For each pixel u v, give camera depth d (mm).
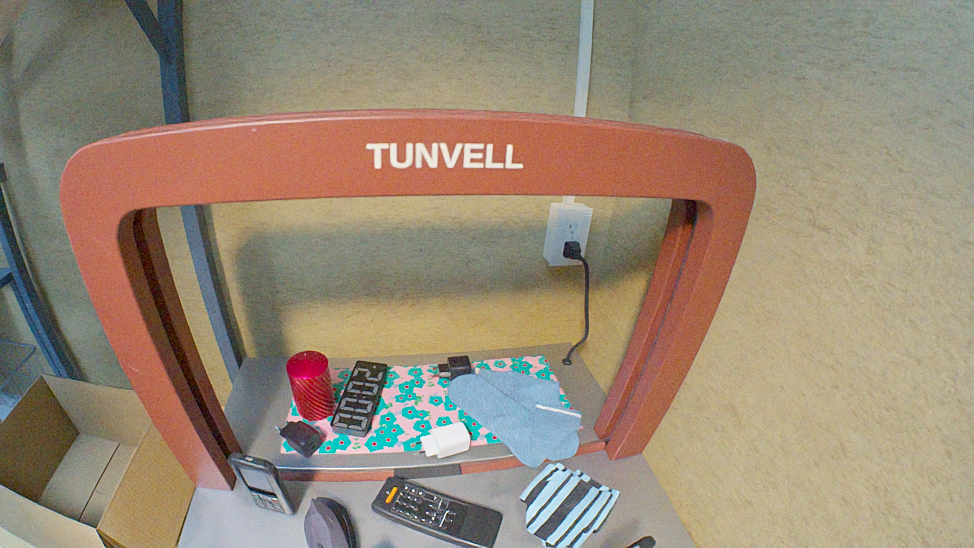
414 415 599
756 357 340
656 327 435
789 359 289
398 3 495
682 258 392
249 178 261
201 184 258
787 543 218
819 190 253
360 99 554
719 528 333
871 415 170
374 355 770
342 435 555
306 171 264
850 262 218
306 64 521
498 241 683
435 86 556
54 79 451
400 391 651
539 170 281
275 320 710
